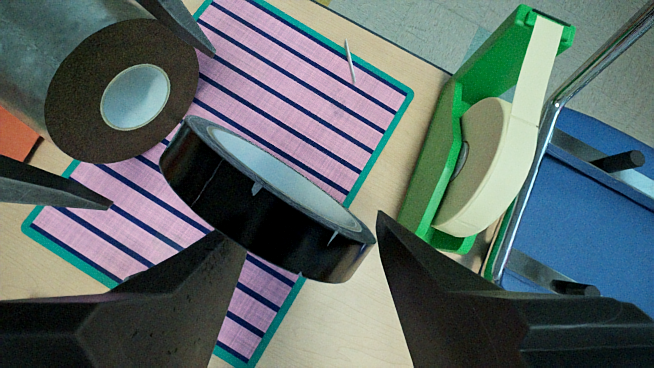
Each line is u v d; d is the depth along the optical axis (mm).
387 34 1167
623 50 251
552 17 211
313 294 292
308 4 346
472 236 238
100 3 188
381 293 297
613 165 288
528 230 311
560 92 296
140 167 295
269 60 327
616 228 314
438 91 342
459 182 224
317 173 310
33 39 170
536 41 208
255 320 280
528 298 53
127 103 264
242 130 311
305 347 283
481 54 256
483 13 1224
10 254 274
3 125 284
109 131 232
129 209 287
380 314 294
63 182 106
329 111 323
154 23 207
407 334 96
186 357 77
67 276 275
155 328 63
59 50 170
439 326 76
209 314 88
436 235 293
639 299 304
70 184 107
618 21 1281
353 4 1176
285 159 309
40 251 276
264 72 324
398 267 101
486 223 205
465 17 1213
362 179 313
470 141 234
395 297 105
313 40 336
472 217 205
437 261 86
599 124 352
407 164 323
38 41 170
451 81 314
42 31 171
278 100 320
